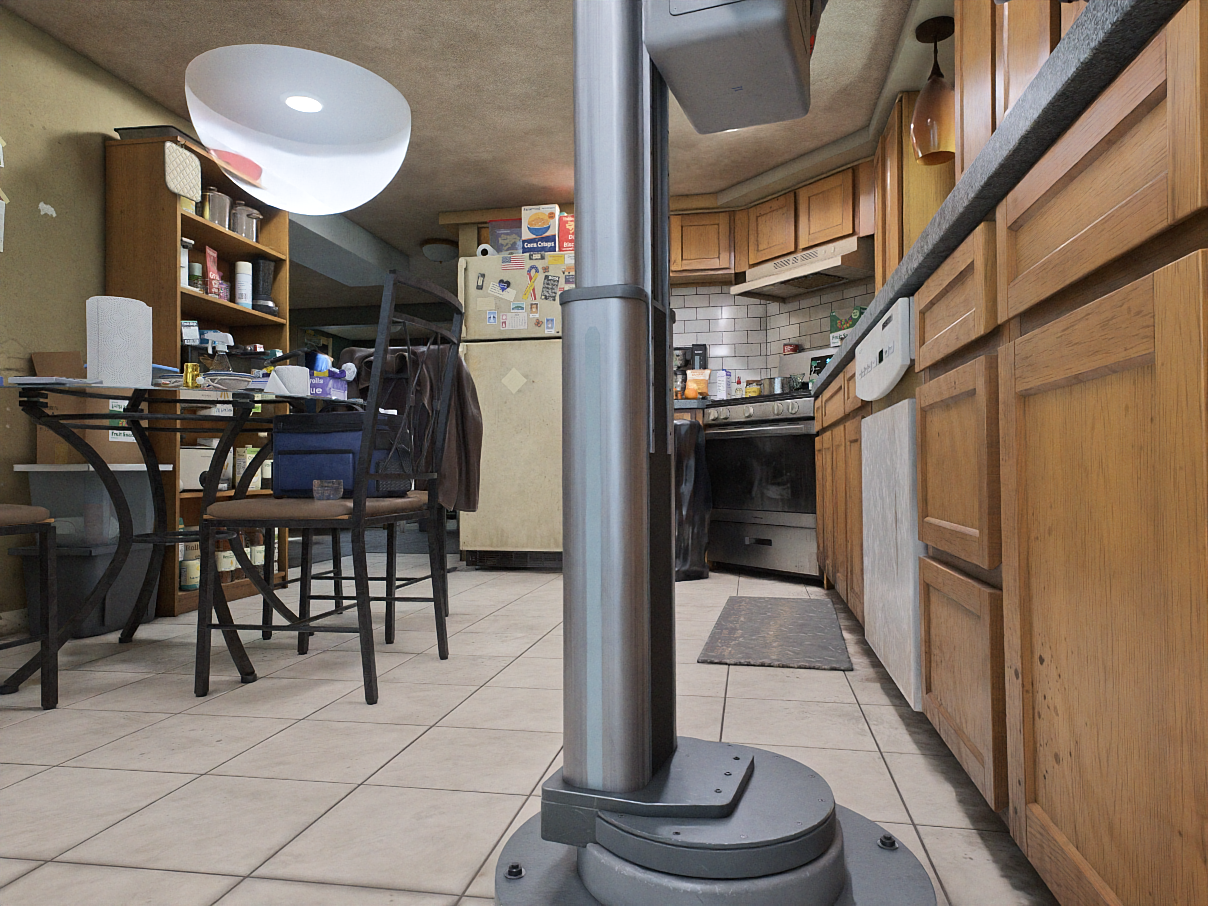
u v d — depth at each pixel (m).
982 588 0.973
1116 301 0.611
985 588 0.970
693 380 4.446
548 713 1.738
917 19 2.622
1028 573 0.829
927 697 1.287
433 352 2.961
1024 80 1.710
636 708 0.941
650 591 0.981
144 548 2.806
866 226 3.764
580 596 0.953
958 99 2.213
